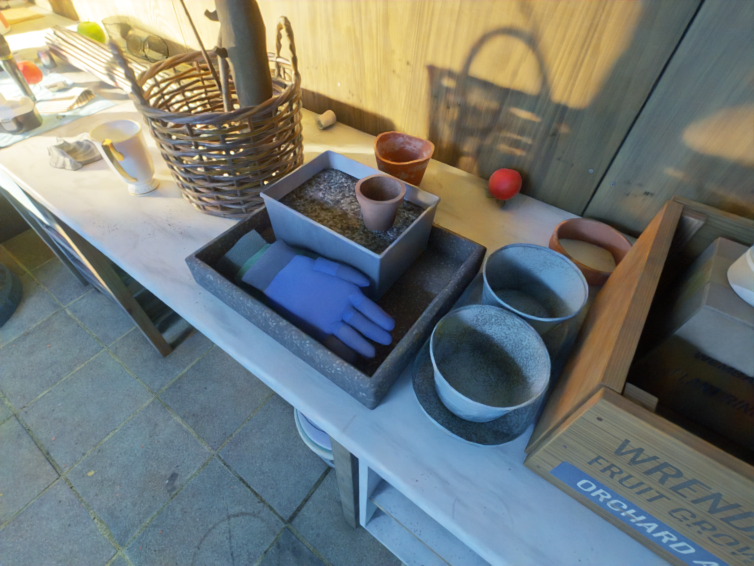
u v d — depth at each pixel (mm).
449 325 481
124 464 1317
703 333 389
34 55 1230
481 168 800
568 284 534
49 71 1148
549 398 480
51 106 998
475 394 488
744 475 261
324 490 1274
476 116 738
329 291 522
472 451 450
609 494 367
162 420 1417
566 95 624
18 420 1412
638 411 289
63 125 943
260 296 554
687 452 275
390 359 463
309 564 1143
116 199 748
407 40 728
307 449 1358
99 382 1511
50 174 799
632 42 536
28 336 1644
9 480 1279
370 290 557
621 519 381
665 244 410
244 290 538
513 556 385
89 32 1229
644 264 391
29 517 1211
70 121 954
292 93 615
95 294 1796
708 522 307
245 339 546
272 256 558
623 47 545
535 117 674
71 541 1172
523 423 468
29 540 1172
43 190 763
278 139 639
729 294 380
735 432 437
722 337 380
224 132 573
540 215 734
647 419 285
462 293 606
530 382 451
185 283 612
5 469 1301
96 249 1143
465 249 607
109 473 1297
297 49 901
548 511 411
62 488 1266
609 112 603
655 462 302
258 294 555
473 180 806
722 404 425
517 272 581
